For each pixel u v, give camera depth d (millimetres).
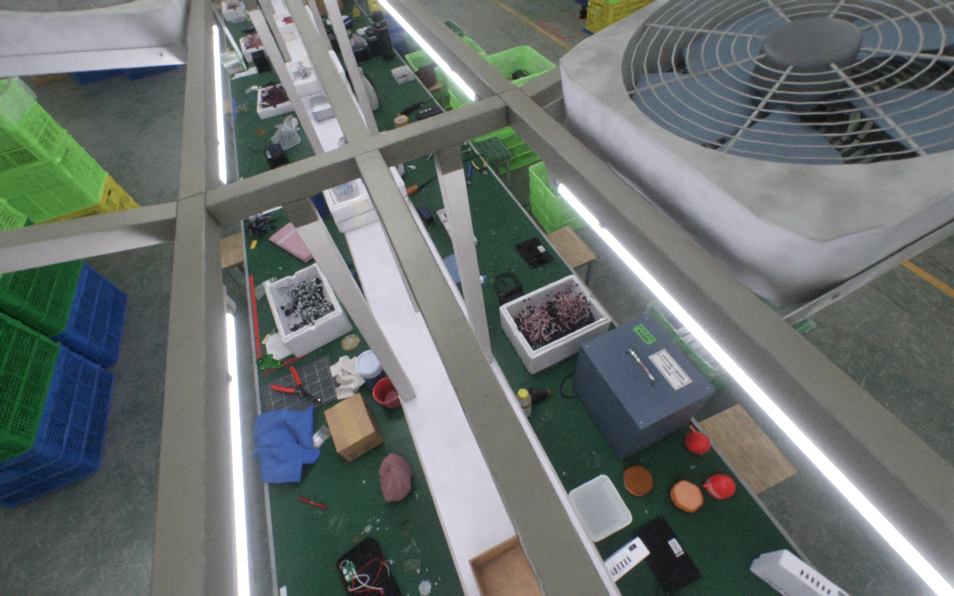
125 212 571
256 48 3928
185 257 516
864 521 1815
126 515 2186
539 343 1596
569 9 5755
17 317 2314
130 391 2664
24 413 2125
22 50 901
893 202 329
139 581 1988
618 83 508
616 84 508
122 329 2982
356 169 631
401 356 1336
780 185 367
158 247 3538
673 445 1404
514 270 1964
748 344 371
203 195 596
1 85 2953
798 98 467
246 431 2404
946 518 270
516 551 969
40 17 878
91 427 2414
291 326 1852
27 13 876
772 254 373
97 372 2615
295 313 1758
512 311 1702
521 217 2185
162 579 299
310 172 605
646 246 458
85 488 2301
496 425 342
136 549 2077
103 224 552
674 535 1240
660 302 2138
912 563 311
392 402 1529
